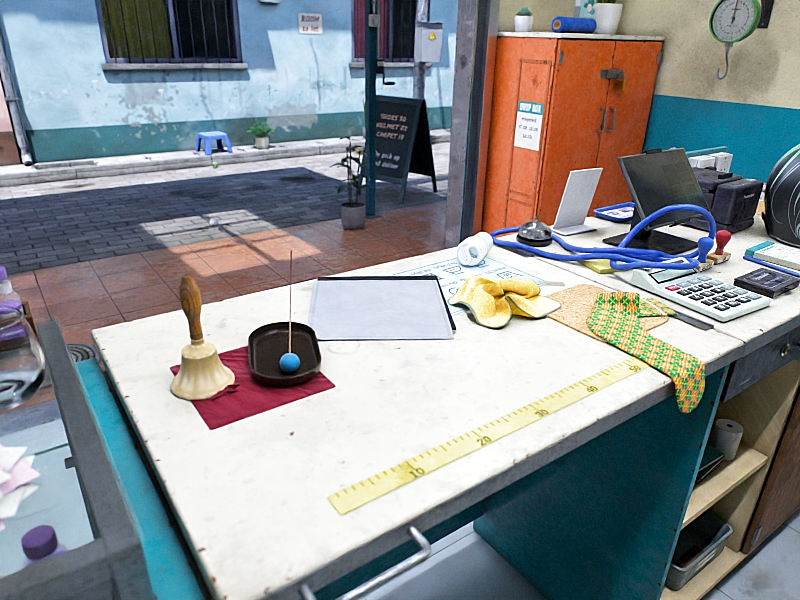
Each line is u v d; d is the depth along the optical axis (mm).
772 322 1011
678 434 1091
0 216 4432
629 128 2855
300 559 532
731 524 1552
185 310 732
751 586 1580
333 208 4866
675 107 2815
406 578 1576
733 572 1621
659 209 1276
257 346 877
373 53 4179
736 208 1429
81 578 470
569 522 1389
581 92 2563
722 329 982
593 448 1273
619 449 1215
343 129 7470
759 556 1674
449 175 3012
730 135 2639
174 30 5980
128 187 5328
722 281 1136
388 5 7294
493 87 2739
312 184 5612
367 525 571
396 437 697
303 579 519
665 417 1106
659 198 1287
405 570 540
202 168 6131
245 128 6730
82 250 3808
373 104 4324
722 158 1741
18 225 4245
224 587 504
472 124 2825
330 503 596
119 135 5997
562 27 2422
